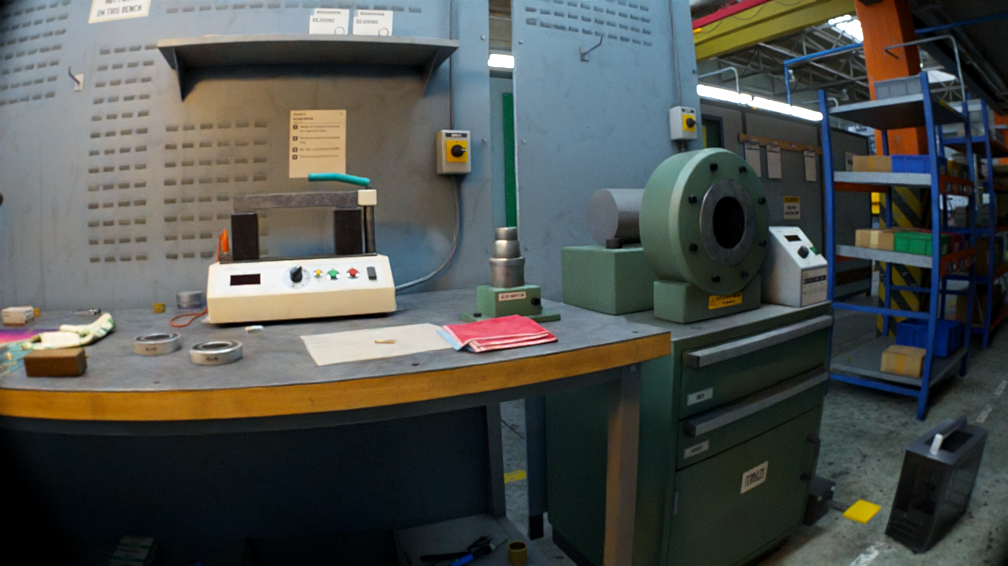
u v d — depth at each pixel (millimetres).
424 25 1342
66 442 886
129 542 873
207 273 1109
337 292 944
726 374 1058
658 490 1020
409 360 671
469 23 1399
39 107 849
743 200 1173
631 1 1651
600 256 1299
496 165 3271
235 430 552
